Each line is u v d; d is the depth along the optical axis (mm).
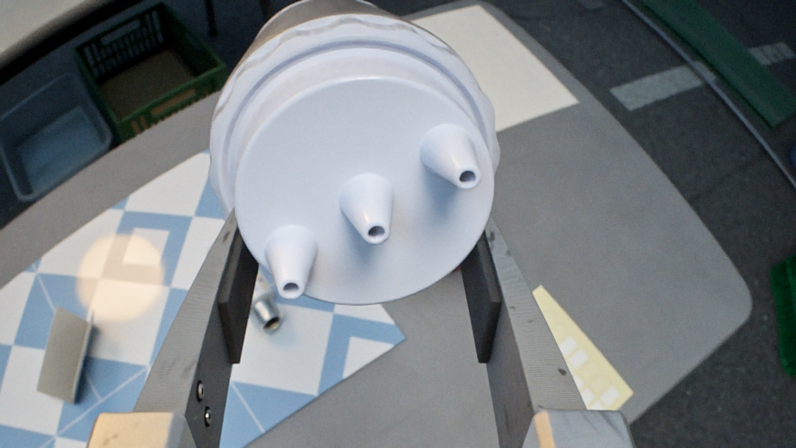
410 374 576
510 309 102
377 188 100
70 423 527
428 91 92
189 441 83
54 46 688
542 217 621
